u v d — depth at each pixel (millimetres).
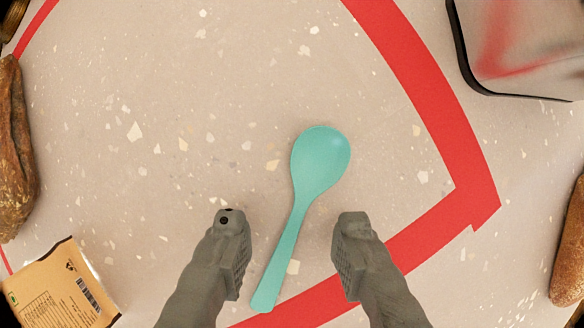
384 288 92
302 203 149
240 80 148
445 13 148
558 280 145
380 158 153
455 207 157
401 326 72
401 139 153
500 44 105
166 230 152
